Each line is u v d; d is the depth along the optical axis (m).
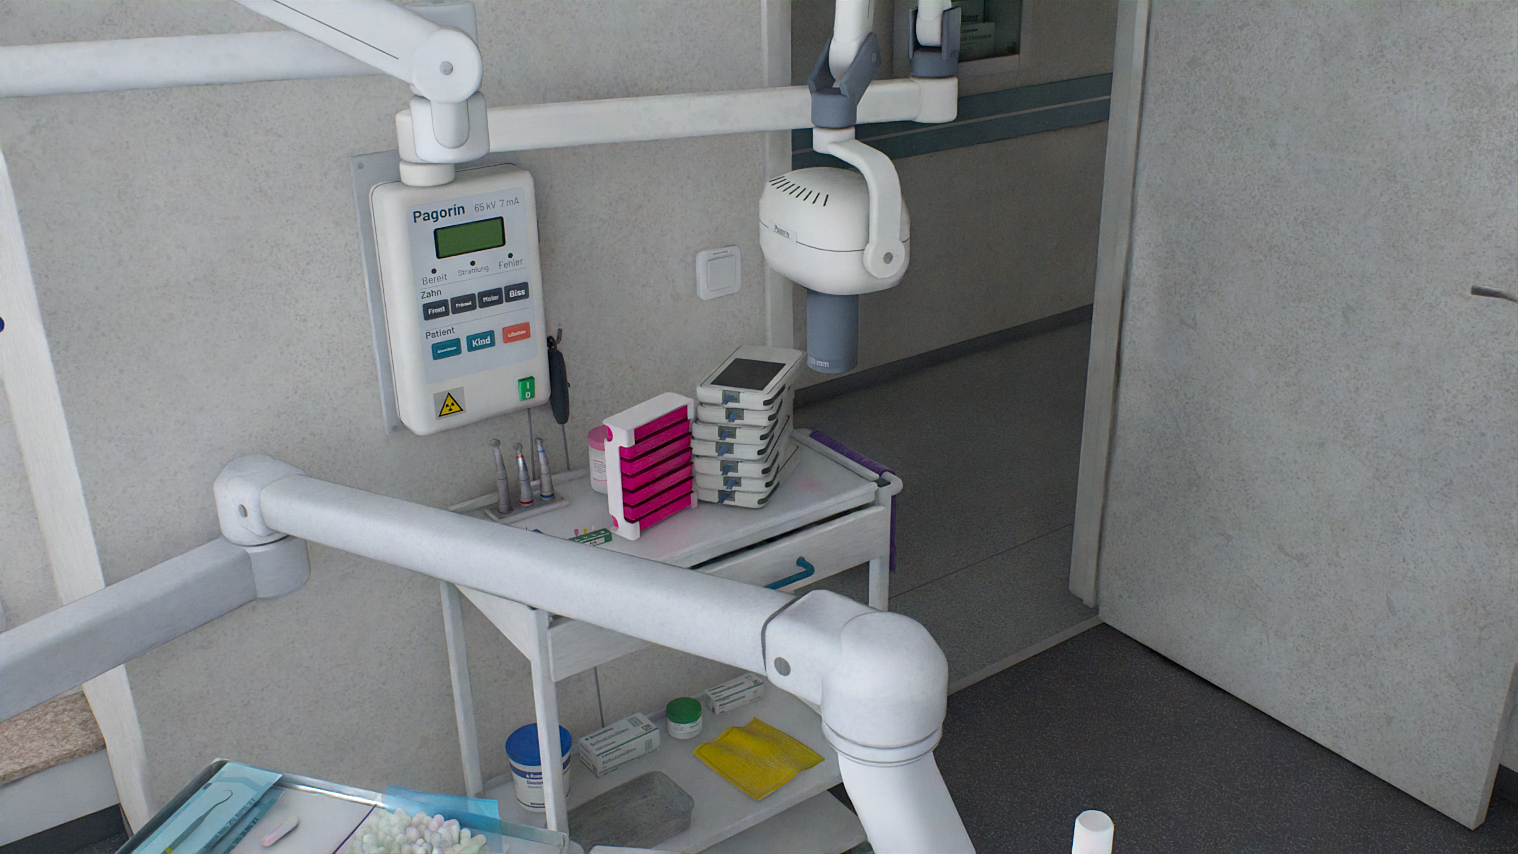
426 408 1.892
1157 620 3.027
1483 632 2.387
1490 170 2.180
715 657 1.265
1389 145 2.311
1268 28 2.445
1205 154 2.623
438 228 1.816
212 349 1.791
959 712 2.873
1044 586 3.333
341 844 1.141
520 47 1.906
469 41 1.210
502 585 1.444
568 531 1.951
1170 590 2.974
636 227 2.112
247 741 2.005
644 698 2.438
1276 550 2.714
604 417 2.192
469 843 1.152
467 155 1.300
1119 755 2.733
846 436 4.148
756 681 2.418
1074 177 4.770
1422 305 2.333
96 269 1.676
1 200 1.701
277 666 1.995
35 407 1.995
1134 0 2.724
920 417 4.269
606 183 2.056
